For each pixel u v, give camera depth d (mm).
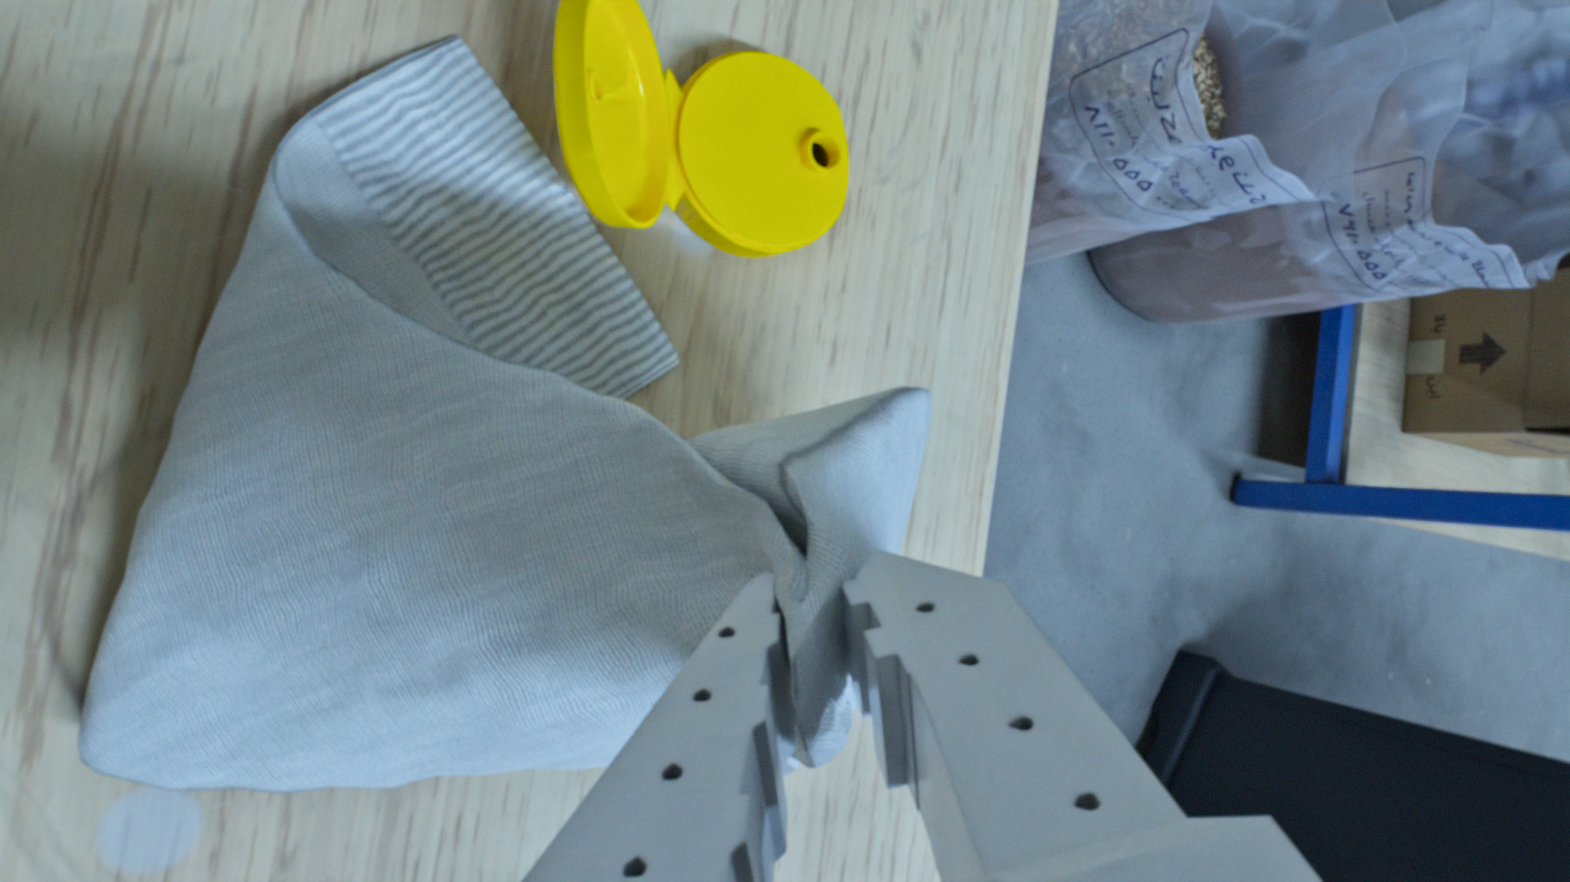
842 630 114
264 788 149
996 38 243
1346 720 1182
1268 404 1517
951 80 236
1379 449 1390
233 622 143
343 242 169
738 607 107
